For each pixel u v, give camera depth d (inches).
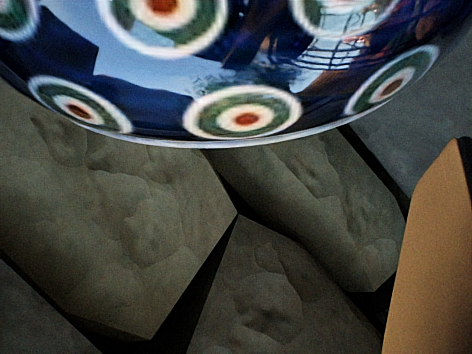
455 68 11.31
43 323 10.66
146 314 12.43
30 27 6.04
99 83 6.18
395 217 15.59
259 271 13.56
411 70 6.60
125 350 12.95
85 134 11.92
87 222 11.72
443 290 4.72
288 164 14.25
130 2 5.66
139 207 12.25
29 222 11.38
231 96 6.14
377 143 12.81
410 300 5.00
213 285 13.15
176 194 12.68
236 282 13.34
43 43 6.09
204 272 13.51
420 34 6.29
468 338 4.47
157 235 12.45
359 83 6.36
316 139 14.61
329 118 6.67
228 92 6.10
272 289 13.54
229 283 13.28
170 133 6.59
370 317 16.00
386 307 15.72
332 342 13.94
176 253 12.80
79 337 10.99
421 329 4.87
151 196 12.40
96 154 11.97
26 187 11.27
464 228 4.62
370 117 12.51
